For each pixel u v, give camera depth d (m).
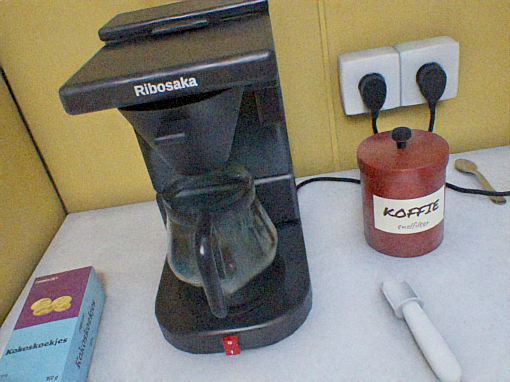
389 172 0.551
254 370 0.508
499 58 0.728
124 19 0.546
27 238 0.743
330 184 0.797
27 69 0.741
